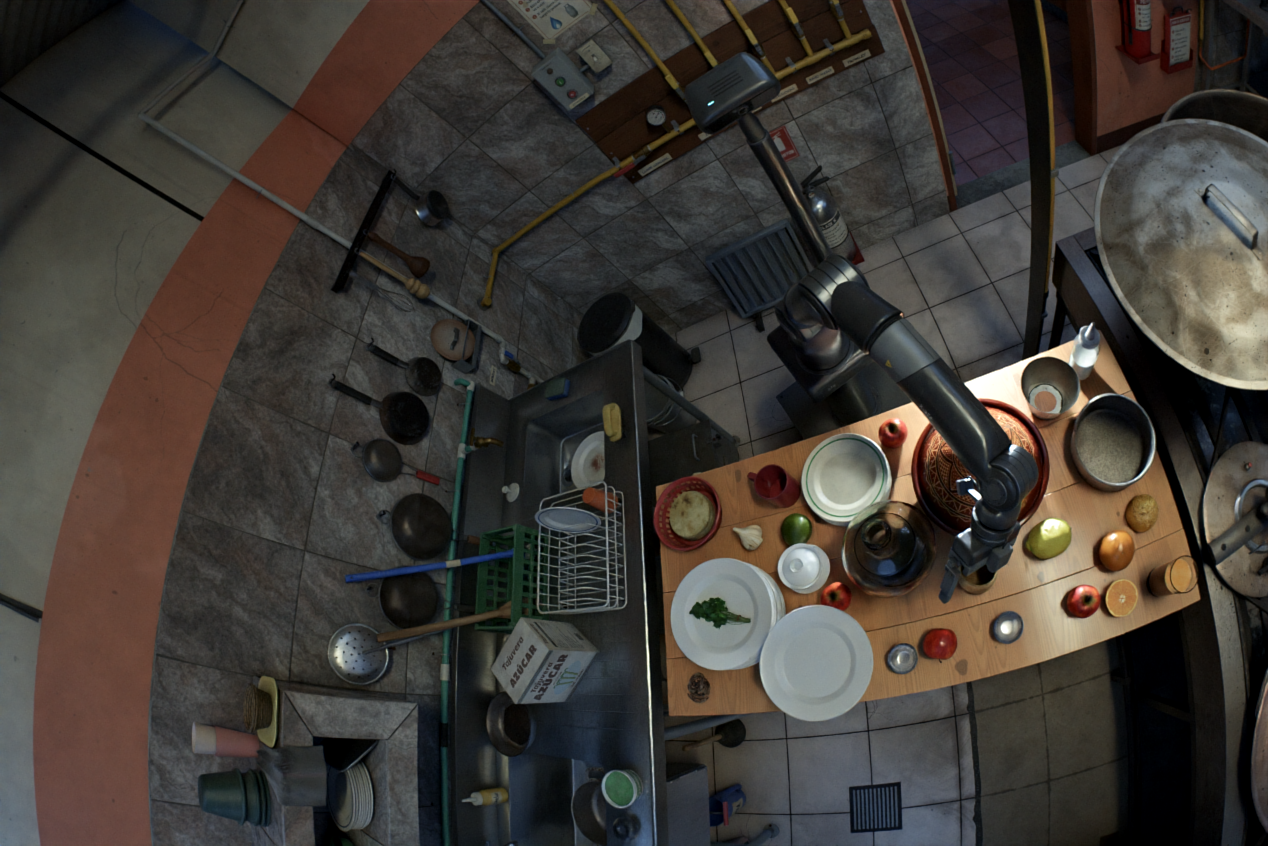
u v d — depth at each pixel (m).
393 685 1.169
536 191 1.935
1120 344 0.732
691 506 1.218
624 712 1.129
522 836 1.171
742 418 2.322
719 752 1.719
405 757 0.853
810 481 1.041
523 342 2.187
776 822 1.439
